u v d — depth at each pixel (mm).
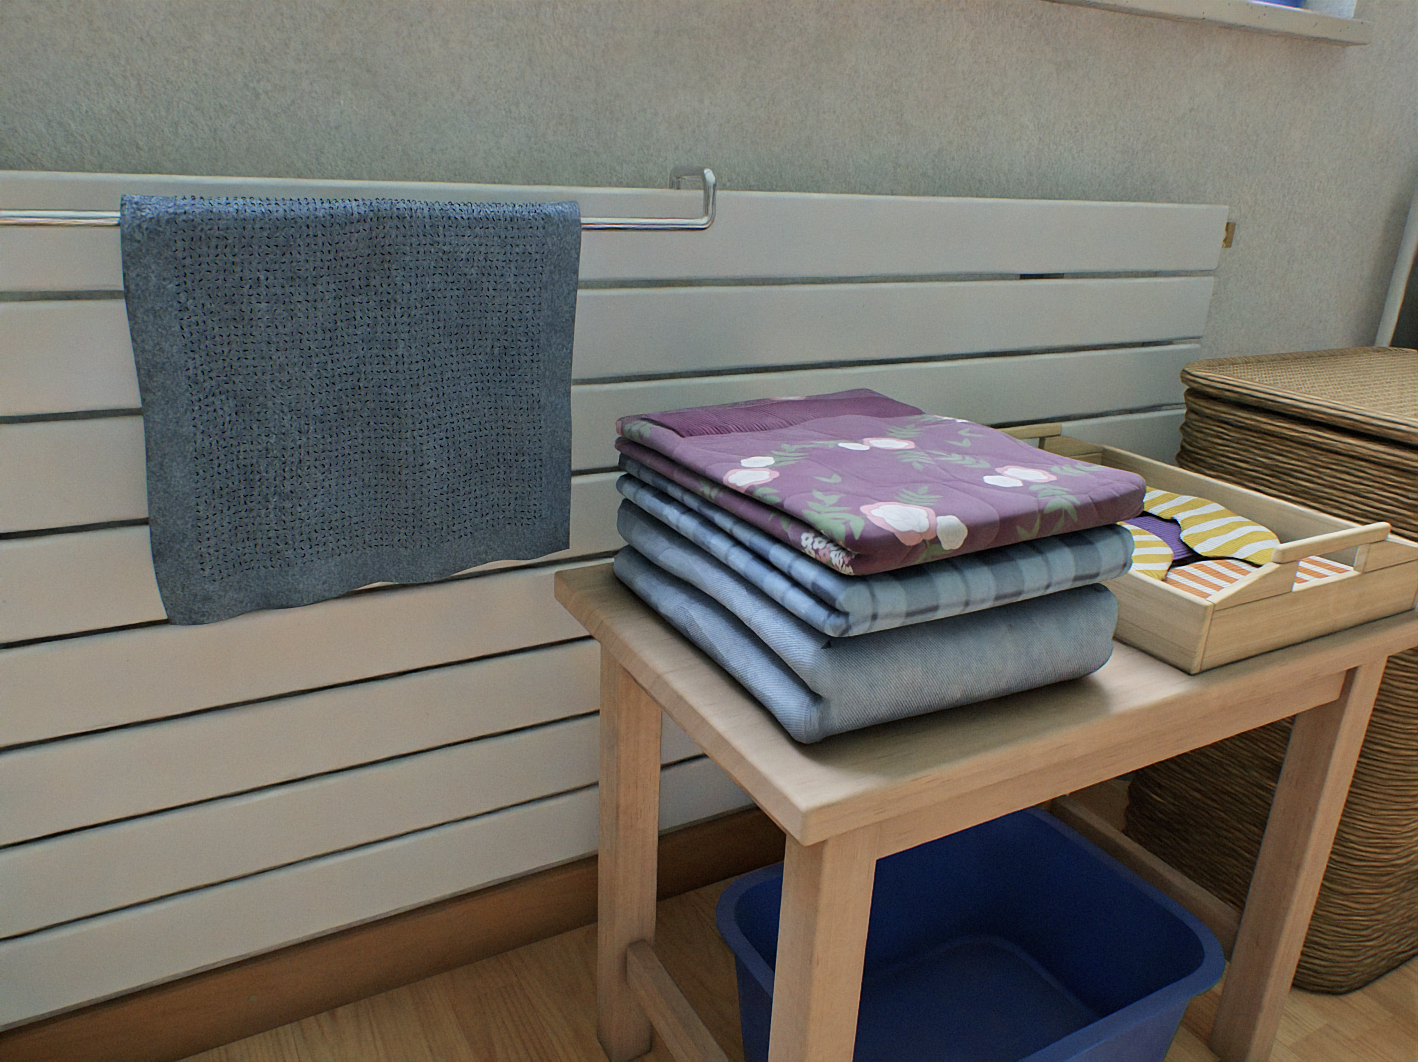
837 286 900
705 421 701
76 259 625
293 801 804
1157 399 1153
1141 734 640
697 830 1117
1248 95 1183
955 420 744
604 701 815
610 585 768
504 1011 967
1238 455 988
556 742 907
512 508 753
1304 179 1277
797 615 556
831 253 884
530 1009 970
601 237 781
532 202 747
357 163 755
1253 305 1307
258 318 629
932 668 567
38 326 626
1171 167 1159
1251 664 691
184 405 620
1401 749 922
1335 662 730
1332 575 785
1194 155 1171
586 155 834
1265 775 1017
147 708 728
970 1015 982
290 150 731
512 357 714
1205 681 665
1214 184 1202
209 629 732
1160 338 1124
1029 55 1016
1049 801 1106
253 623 746
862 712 556
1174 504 909
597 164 841
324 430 667
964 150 1014
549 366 730
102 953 769
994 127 1023
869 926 1006
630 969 871
